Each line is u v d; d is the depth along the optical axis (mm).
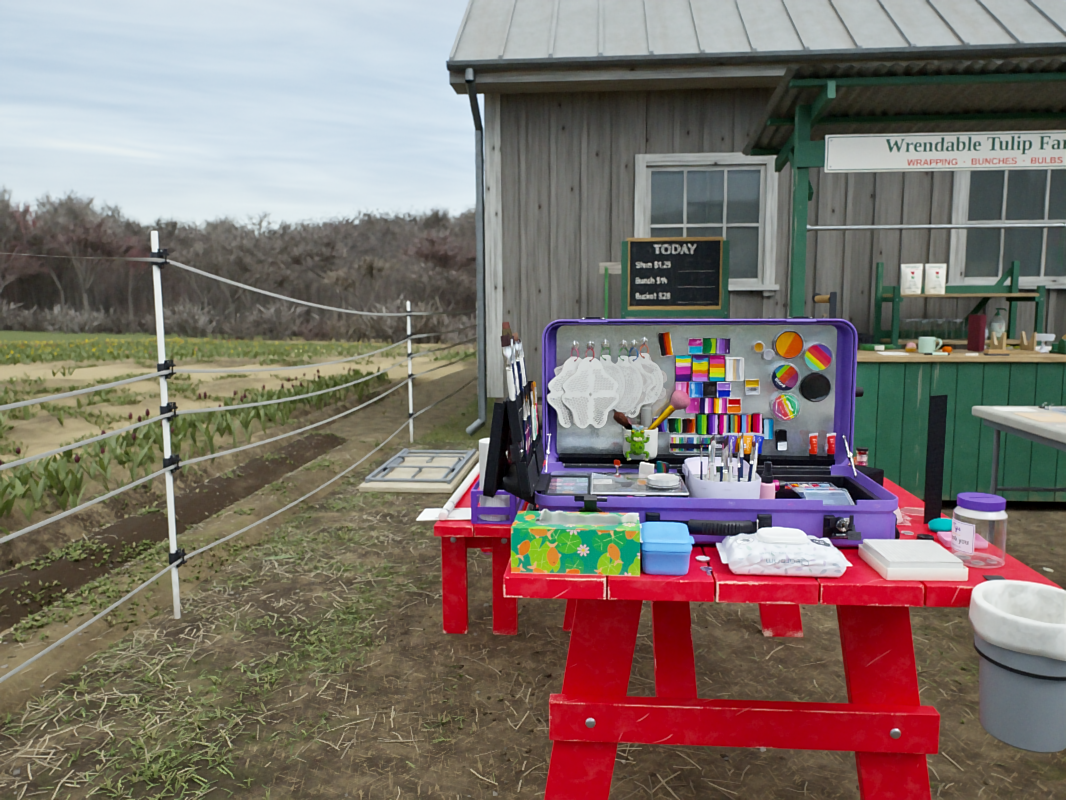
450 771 2078
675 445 1884
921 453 4567
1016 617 1181
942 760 2117
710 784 2017
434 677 2598
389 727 2294
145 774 2066
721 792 1984
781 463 1837
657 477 1601
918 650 2782
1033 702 1196
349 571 3625
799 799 1955
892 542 1469
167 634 2945
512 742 2213
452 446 6725
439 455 5872
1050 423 3075
